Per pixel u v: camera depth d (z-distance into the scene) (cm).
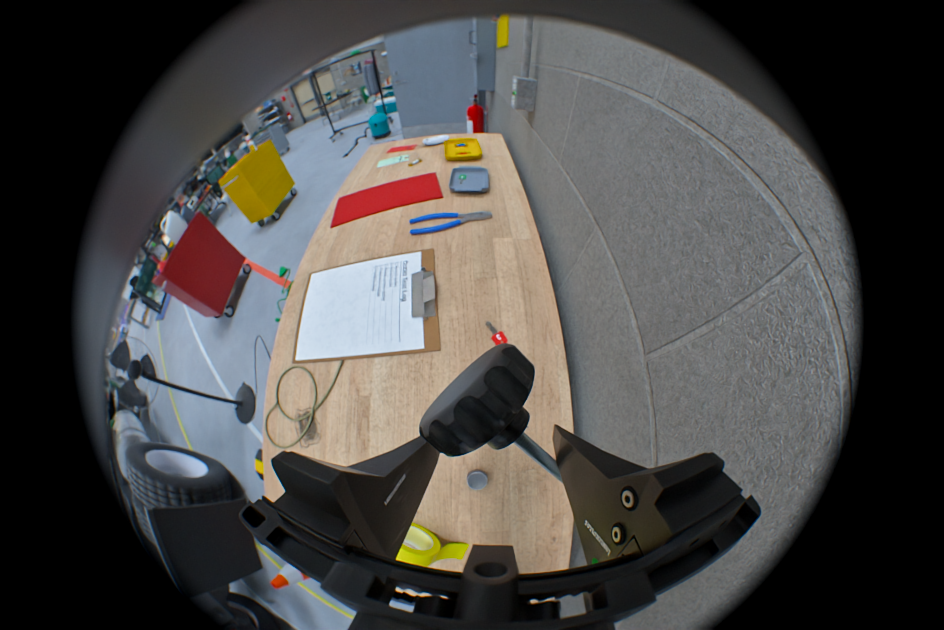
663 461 13.7
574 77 19.1
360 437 31.2
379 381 35.1
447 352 37.0
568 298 40.9
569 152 30.6
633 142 15.0
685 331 13.7
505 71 54.8
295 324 40.0
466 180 56.8
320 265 46.2
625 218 20.9
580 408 34.9
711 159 6.7
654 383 17.6
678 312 14.5
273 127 257.9
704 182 8.4
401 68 139.3
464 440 7.0
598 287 29.6
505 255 44.9
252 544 42.8
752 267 6.1
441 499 27.2
